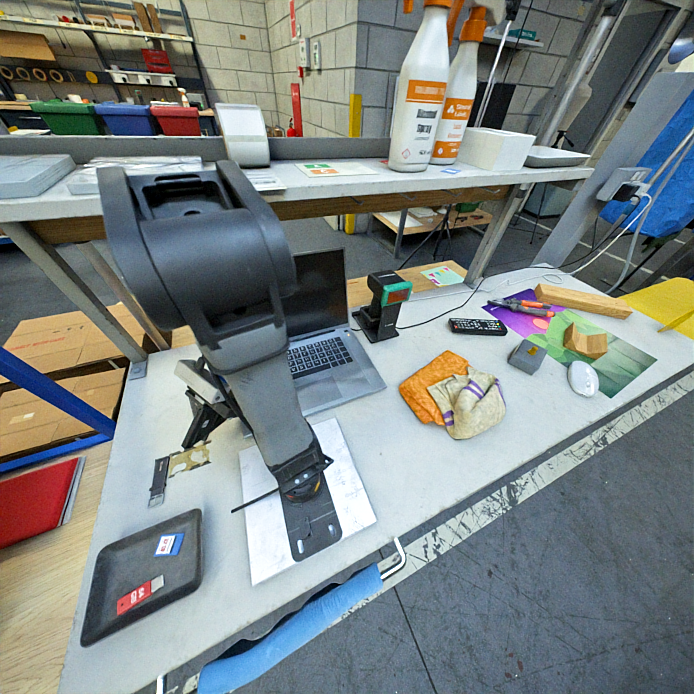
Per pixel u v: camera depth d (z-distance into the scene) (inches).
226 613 12.13
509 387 22.59
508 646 30.74
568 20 91.49
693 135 42.92
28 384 17.85
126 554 13.33
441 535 38.17
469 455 18.10
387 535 14.59
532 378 23.46
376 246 108.58
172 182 6.98
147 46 131.99
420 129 14.19
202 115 136.68
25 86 125.80
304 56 104.07
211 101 154.53
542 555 37.10
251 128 12.68
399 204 22.31
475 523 39.47
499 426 19.83
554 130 32.78
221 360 6.60
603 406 21.66
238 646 15.17
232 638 30.09
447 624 31.76
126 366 42.21
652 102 27.92
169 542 13.70
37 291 74.94
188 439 15.59
